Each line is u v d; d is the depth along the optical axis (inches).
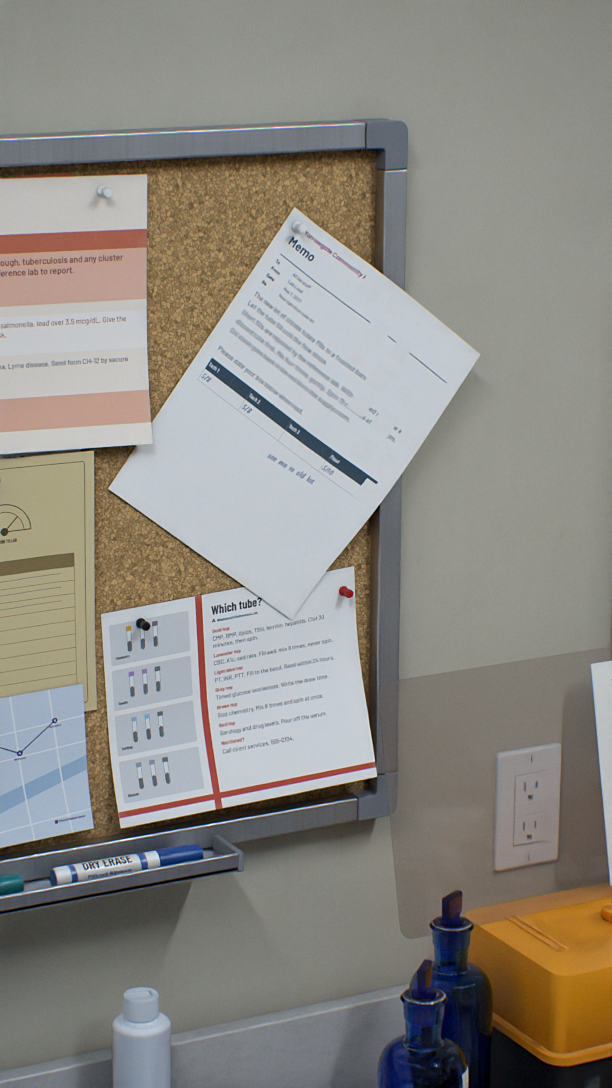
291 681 89.18
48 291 81.80
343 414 87.49
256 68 84.12
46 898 83.96
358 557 89.47
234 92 83.95
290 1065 92.53
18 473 82.64
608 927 92.42
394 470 88.40
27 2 80.02
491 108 88.54
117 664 85.99
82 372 82.89
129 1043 86.84
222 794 88.23
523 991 90.29
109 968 89.11
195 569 86.61
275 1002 92.63
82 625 84.96
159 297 83.76
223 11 83.13
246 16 83.55
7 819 85.08
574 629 95.10
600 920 93.04
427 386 88.17
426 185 88.03
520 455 92.28
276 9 83.98
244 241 84.73
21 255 81.11
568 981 88.53
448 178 88.37
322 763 89.65
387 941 94.32
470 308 89.94
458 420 90.73
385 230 86.41
